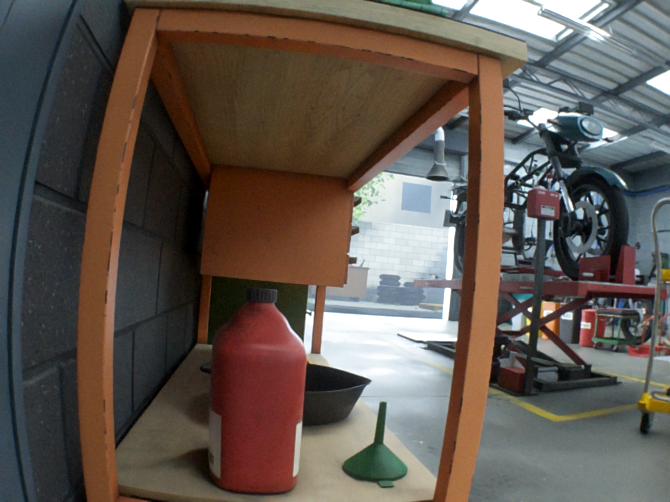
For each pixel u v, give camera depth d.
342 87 0.798
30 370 0.398
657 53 3.931
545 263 7.900
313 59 0.692
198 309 2.081
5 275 0.338
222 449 0.578
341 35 0.569
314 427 0.933
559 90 4.845
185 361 1.459
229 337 0.609
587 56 4.472
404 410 1.786
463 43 0.587
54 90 0.384
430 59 0.591
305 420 0.931
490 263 0.585
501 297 7.684
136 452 0.646
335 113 0.938
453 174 7.554
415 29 0.572
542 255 2.114
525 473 1.085
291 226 1.505
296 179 1.517
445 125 7.682
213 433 0.596
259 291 0.678
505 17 4.227
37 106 0.363
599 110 5.888
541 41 4.447
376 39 0.578
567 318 4.593
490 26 4.347
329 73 0.742
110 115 0.507
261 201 1.491
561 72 5.050
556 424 1.552
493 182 0.594
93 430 0.479
